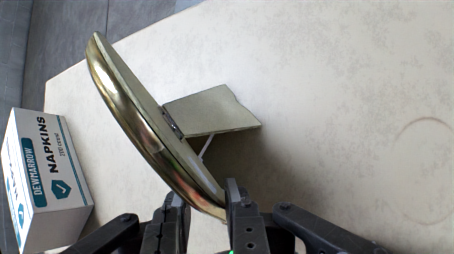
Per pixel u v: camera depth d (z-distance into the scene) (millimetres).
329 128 212
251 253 71
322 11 222
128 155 319
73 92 399
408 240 174
